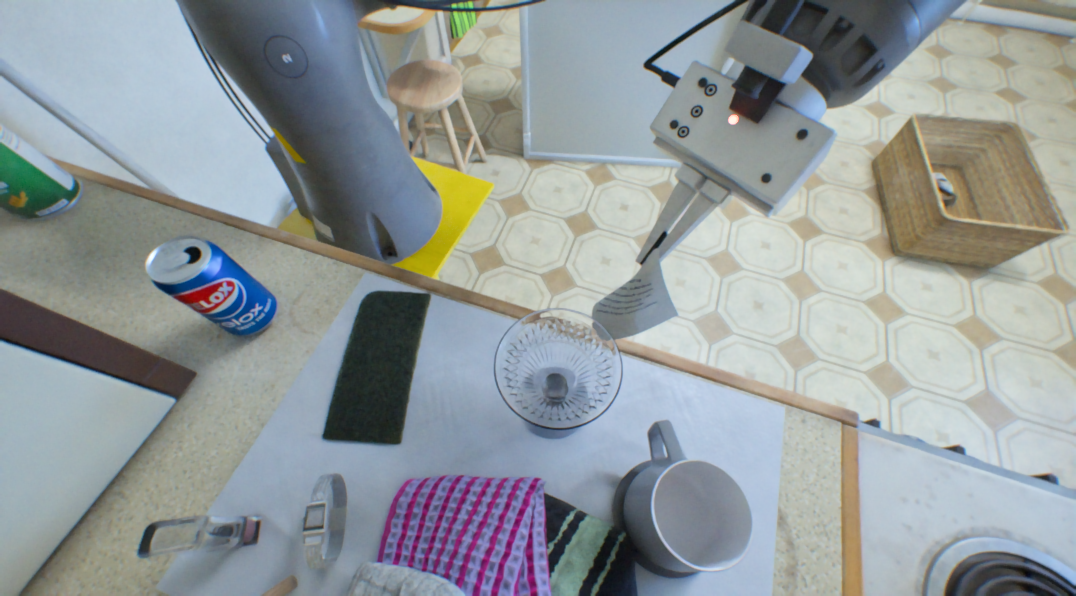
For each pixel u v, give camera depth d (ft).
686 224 1.019
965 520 1.366
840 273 5.308
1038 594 1.273
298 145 1.729
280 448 1.410
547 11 4.498
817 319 4.998
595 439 1.428
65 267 1.751
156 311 1.657
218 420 1.456
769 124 0.860
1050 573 1.298
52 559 1.266
